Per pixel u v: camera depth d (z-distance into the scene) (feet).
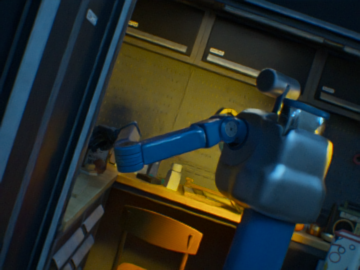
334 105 13.665
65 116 5.293
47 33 3.355
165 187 13.078
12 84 3.120
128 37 13.654
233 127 10.348
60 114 5.049
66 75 4.771
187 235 12.134
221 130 10.249
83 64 5.310
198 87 14.312
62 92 4.836
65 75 4.734
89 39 5.197
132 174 13.387
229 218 12.640
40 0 3.106
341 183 14.348
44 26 3.329
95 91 5.727
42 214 5.769
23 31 3.152
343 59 13.633
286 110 10.180
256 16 12.585
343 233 9.212
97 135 11.546
